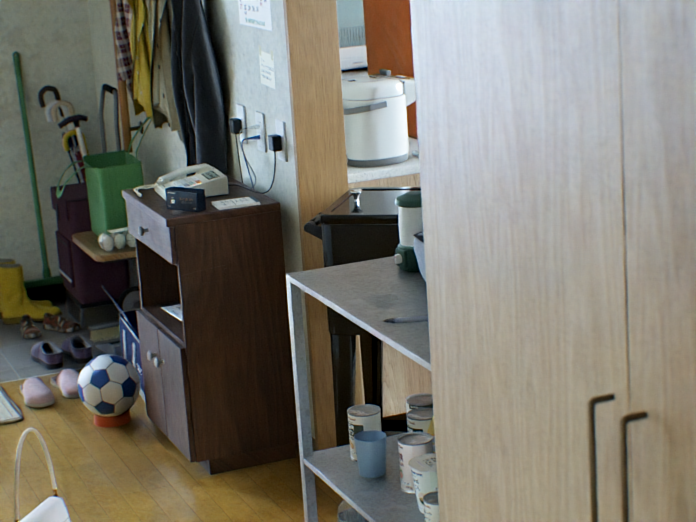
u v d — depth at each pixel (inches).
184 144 227.24
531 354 99.53
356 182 203.86
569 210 92.53
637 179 85.38
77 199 262.90
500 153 99.34
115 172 248.05
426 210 110.68
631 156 85.59
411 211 148.54
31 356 254.78
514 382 102.25
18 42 280.88
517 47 95.33
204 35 218.25
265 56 202.49
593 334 92.12
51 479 187.73
